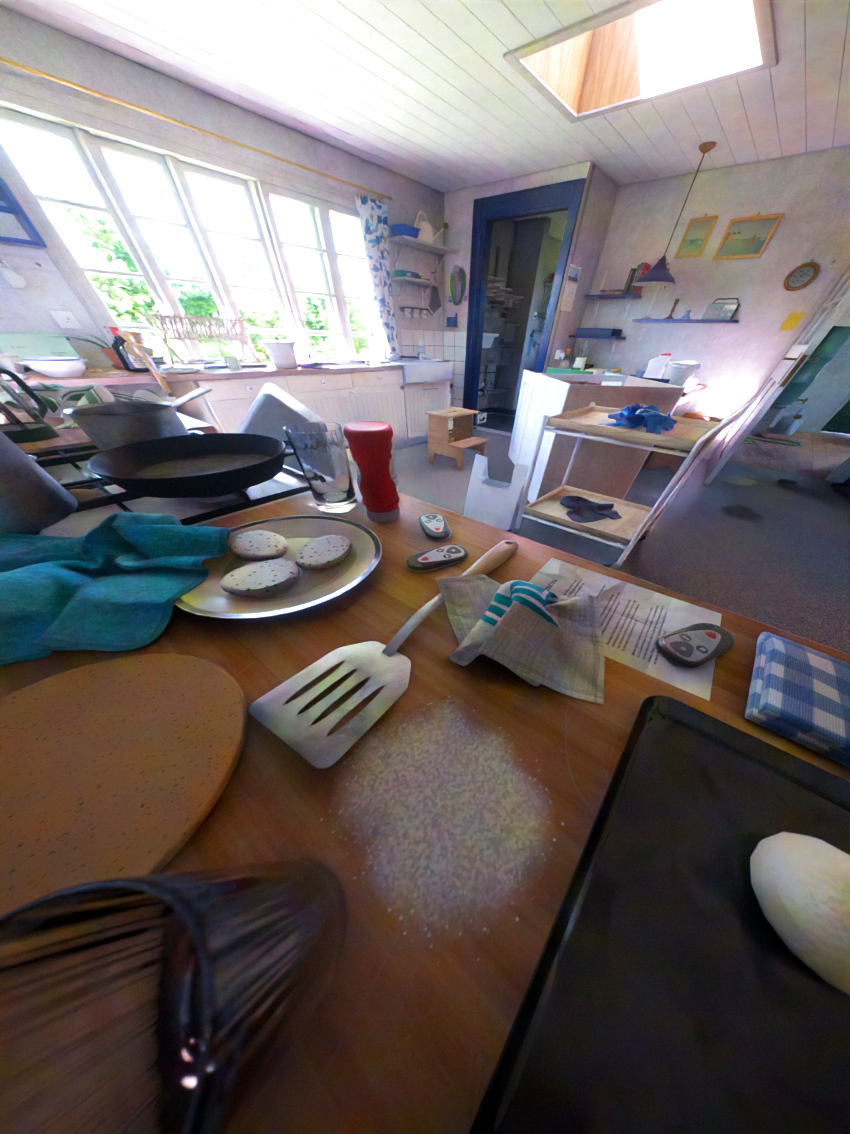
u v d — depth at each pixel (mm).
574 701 234
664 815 178
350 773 192
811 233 2072
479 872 158
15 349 1500
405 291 2878
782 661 246
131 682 226
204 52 1371
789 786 192
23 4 1192
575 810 180
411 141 1955
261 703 215
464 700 232
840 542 1889
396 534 420
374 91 1557
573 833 172
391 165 2243
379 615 299
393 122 1782
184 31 1276
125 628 265
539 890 154
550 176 2242
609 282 2780
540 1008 125
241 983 64
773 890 142
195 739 197
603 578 356
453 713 224
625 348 2996
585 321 3048
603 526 1526
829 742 200
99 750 190
